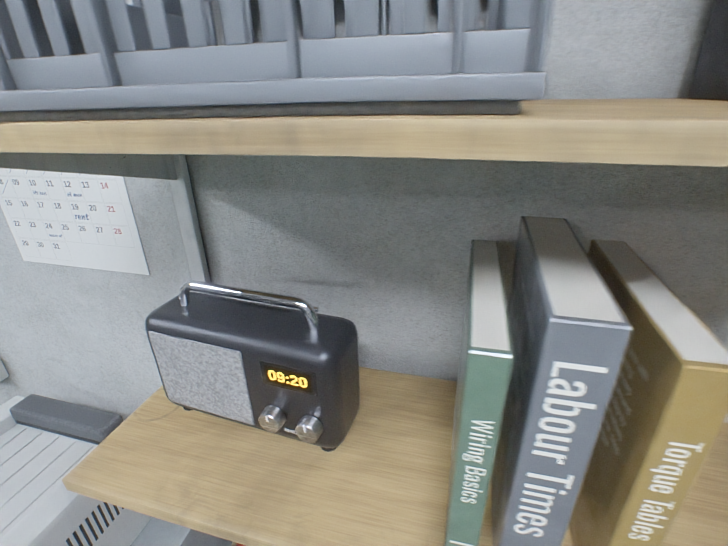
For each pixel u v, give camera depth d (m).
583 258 0.306
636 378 0.274
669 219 0.433
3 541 0.583
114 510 0.727
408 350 0.603
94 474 0.450
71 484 0.442
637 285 0.306
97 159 0.441
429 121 0.181
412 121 0.183
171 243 0.641
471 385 0.263
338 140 0.196
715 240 0.429
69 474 0.451
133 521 0.775
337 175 0.516
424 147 0.186
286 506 0.411
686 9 0.357
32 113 0.257
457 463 0.296
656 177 0.419
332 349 0.408
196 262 0.621
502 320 0.284
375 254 0.550
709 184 0.409
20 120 0.262
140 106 0.228
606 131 0.163
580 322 0.225
